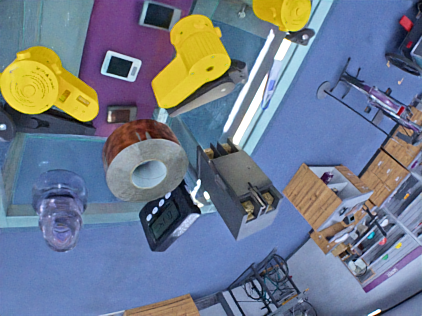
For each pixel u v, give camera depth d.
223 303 5.325
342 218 2.920
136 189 0.322
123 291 2.964
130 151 0.276
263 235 3.922
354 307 4.621
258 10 0.268
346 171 3.279
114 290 2.822
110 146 0.289
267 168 2.485
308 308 5.700
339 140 2.965
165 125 0.332
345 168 3.386
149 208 0.415
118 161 0.277
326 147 2.887
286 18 0.238
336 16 1.546
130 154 0.279
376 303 4.215
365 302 4.425
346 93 2.267
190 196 0.380
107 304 3.073
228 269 4.378
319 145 2.748
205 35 0.221
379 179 4.202
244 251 4.033
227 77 0.284
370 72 2.292
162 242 0.368
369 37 1.890
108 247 2.105
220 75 0.259
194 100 0.294
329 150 2.996
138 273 2.760
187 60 0.226
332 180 3.238
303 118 2.210
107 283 2.598
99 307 3.035
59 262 1.912
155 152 0.296
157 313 3.760
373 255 4.439
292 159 2.628
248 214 0.320
